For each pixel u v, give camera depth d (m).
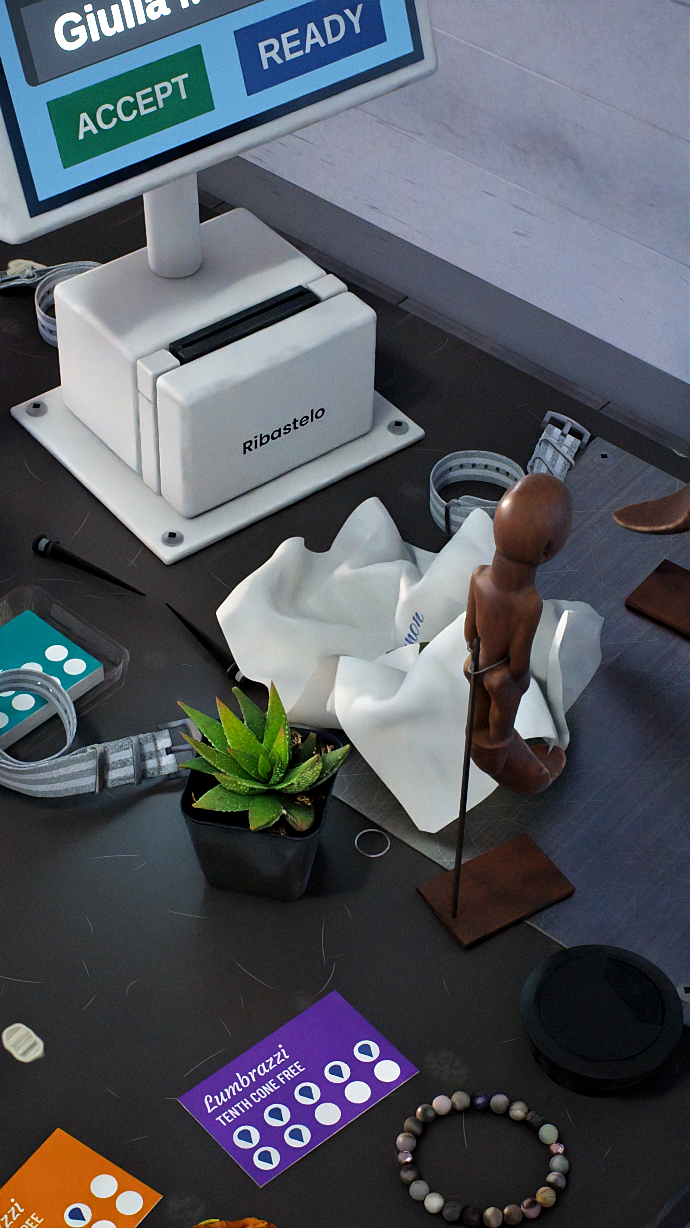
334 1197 0.938
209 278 1.225
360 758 1.104
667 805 1.087
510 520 0.886
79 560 1.187
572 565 1.201
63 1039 0.989
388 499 1.236
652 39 2.412
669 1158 0.954
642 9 2.400
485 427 1.280
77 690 1.121
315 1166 0.948
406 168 2.758
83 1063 0.981
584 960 0.996
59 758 1.060
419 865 1.060
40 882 1.049
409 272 2.854
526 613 0.905
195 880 1.052
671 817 1.082
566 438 1.259
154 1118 0.963
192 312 1.204
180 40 1.092
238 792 1.009
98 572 1.183
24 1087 0.972
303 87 1.139
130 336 1.188
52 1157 0.947
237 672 1.134
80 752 1.069
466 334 2.831
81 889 1.047
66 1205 0.932
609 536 1.217
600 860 1.063
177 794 1.088
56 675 1.120
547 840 1.071
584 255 2.643
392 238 2.841
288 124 1.142
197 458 1.184
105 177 1.090
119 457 1.247
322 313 1.205
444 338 1.335
